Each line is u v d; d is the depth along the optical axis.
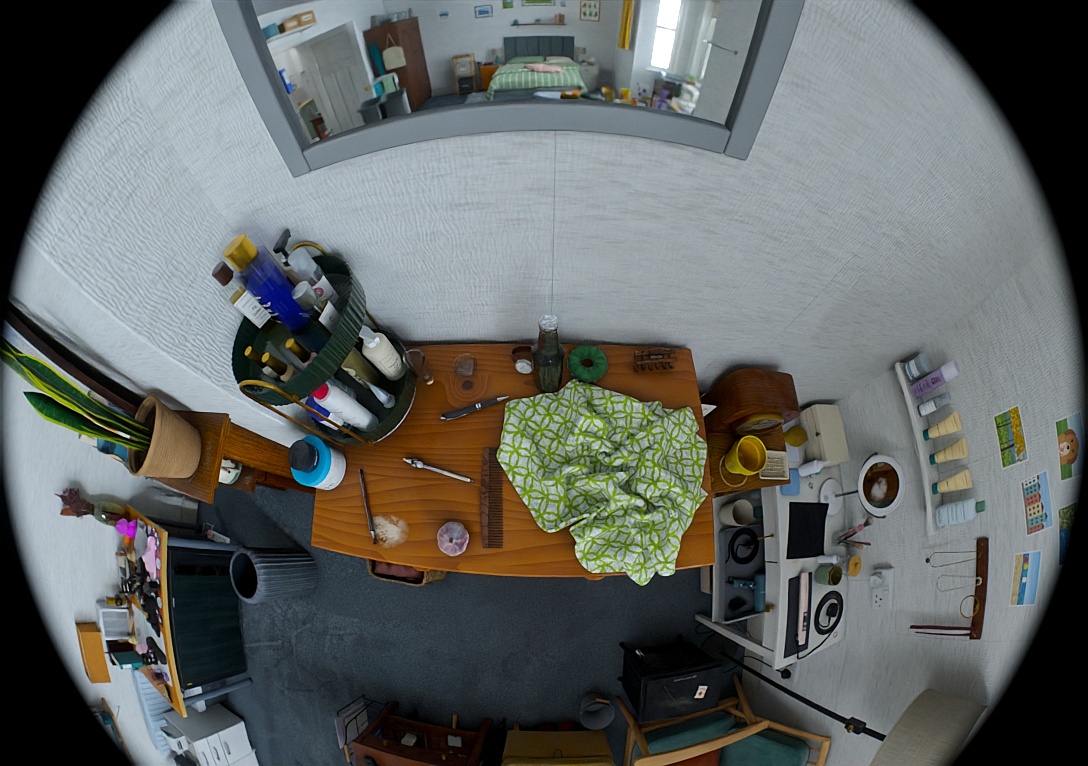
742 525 1.221
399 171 0.304
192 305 0.266
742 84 0.170
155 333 0.206
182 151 0.151
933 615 0.314
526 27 0.150
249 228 0.324
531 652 1.343
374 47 0.145
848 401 0.893
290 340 0.314
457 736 1.010
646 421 0.571
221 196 0.250
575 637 1.372
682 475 0.538
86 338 0.134
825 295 0.454
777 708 0.836
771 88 0.155
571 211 0.378
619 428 0.586
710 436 0.833
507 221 0.395
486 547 0.514
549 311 0.589
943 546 0.368
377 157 0.280
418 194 0.341
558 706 1.215
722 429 0.801
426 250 0.438
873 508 0.640
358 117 0.214
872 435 0.759
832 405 0.898
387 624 1.374
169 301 0.222
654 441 0.545
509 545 0.519
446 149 0.285
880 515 0.671
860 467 0.808
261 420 0.484
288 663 1.196
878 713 0.315
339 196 0.321
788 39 0.099
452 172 0.316
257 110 0.165
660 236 0.405
